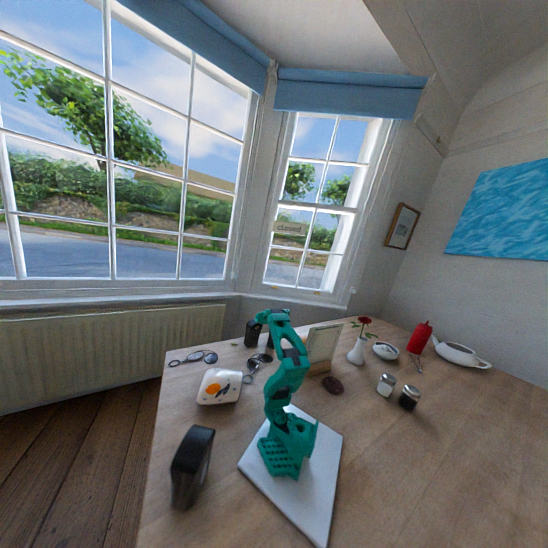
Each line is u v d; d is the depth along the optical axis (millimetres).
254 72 810
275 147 981
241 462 285
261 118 936
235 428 343
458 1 705
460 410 456
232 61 758
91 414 826
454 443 368
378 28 662
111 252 834
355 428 373
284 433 299
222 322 1095
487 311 985
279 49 773
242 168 1002
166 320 913
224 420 356
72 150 681
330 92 863
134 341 867
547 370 815
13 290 689
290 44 749
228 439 323
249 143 979
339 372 545
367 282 1213
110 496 582
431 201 1245
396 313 1395
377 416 409
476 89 1026
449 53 855
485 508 272
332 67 821
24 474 607
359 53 751
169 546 205
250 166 985
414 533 238
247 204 1045
